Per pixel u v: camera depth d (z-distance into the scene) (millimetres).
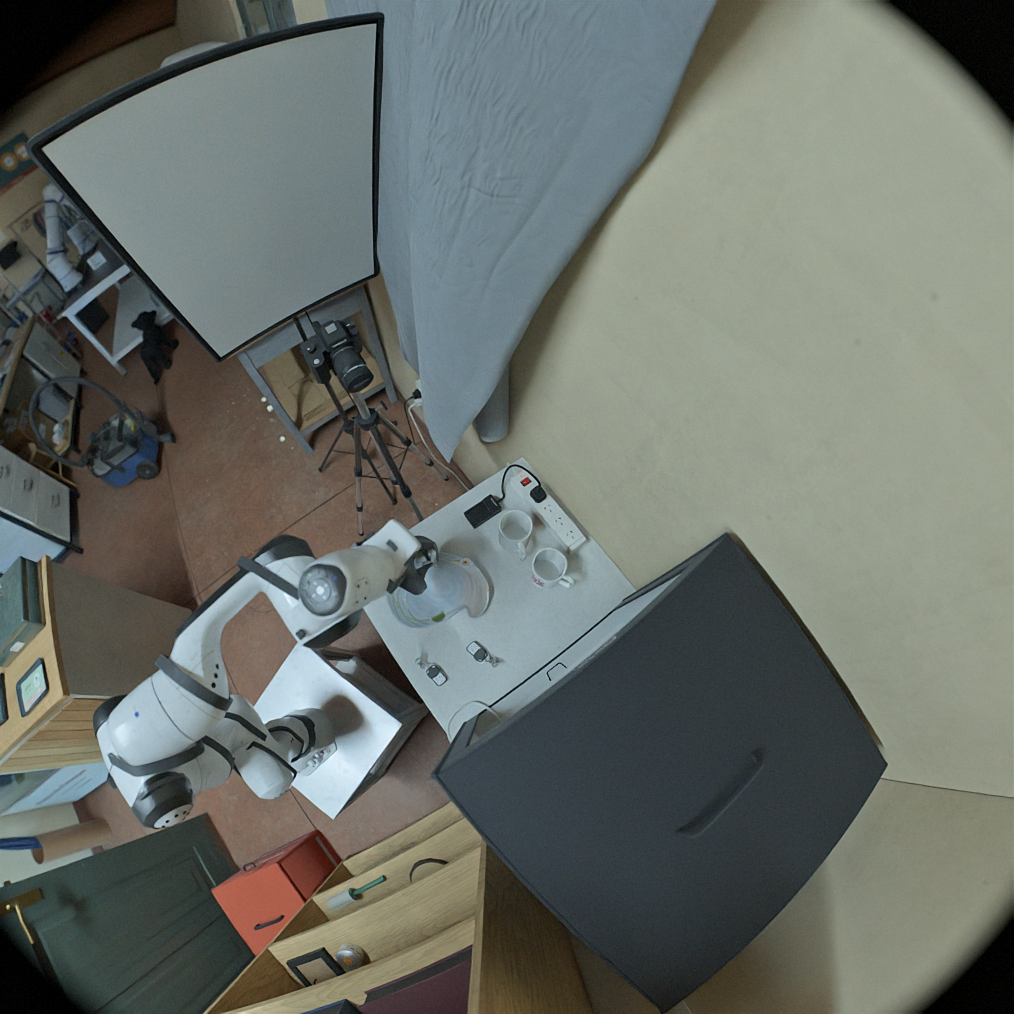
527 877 324
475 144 305
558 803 361
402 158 469
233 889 818
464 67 225
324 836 1247
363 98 371
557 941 524
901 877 233
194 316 600
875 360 233
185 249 439
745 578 465
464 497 1055
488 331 561
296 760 769
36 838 666
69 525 1635
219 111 261
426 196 387
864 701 415
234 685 1488
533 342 720
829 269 224
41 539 1389
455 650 900
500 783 370
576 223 387
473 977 286
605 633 914
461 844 967
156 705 327
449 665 886
